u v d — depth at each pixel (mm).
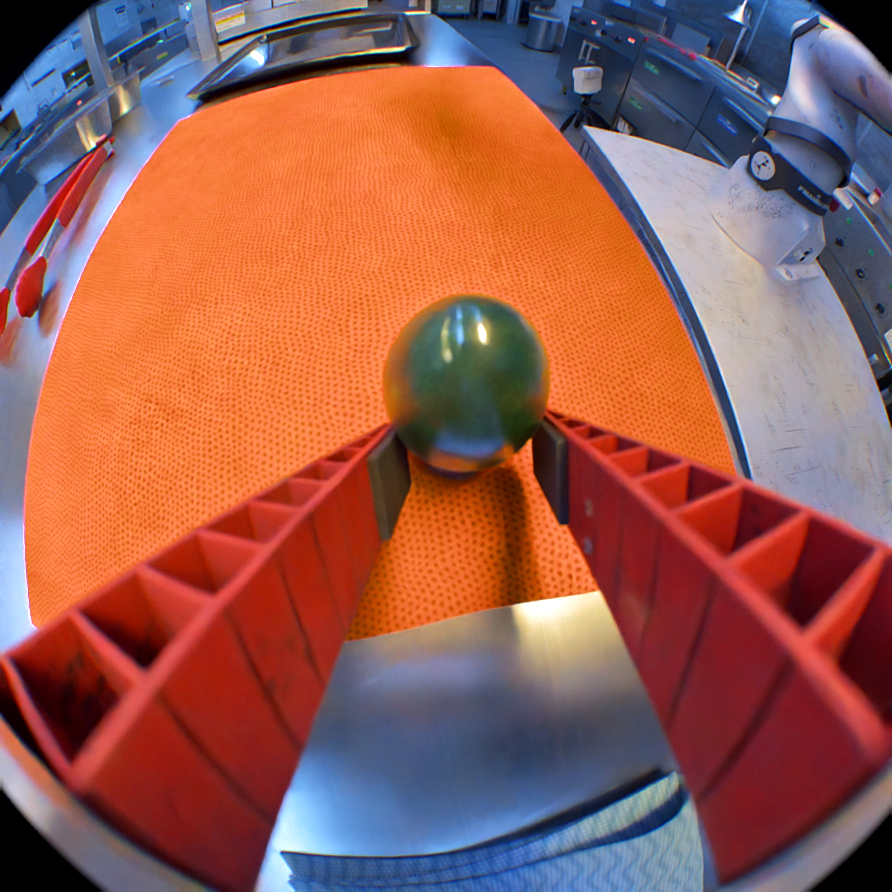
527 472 123
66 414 116
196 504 111
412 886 65
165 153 189
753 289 322
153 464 114
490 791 89
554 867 69
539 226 162
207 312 136
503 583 111
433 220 158
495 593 110
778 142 217
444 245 153
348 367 131
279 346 132
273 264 145
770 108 760
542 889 66
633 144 406
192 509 111
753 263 340
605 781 90
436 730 96
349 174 169
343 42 285
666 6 1014
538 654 106
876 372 619
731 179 321
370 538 67
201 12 216
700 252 329
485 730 97
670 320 150
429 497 118
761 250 329
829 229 644
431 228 156
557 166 183
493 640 107
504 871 70
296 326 135
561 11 2040
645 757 93
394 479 83
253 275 143
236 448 119
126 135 222
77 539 100
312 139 184
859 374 311
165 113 232
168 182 171
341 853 75
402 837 80
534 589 111
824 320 331
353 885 64
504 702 100
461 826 83
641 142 413
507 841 81
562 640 107
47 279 145
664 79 1007
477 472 107
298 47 287
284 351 131
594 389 135
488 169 176
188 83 275
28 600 86
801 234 274
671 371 141
